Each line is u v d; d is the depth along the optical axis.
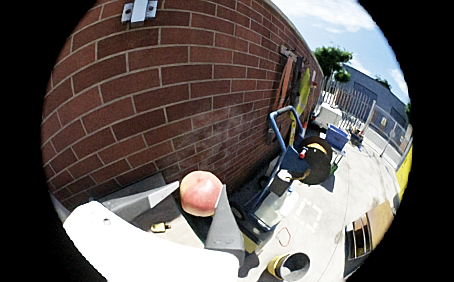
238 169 1.082
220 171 0.870
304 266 0.326
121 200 0.064
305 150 0.486
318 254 0.474
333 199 1.054
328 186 1.274
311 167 0.489
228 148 0.794
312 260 0.440
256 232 0.890
